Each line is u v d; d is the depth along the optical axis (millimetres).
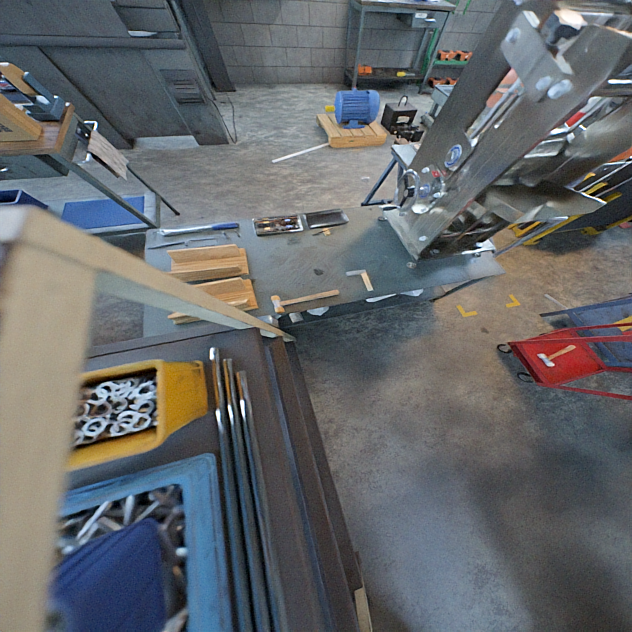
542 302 1632
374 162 2344
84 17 1347
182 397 382
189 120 2015
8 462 92
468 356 1391
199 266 850
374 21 2705
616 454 1188
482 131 518
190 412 390
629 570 973
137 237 1645
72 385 123
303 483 650
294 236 982
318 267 911
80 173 970
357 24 2698
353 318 1458
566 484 1107
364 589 803
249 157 2223
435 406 1236
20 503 91
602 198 1354
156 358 484
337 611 540
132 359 479
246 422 419
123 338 1289
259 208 1886
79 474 384
